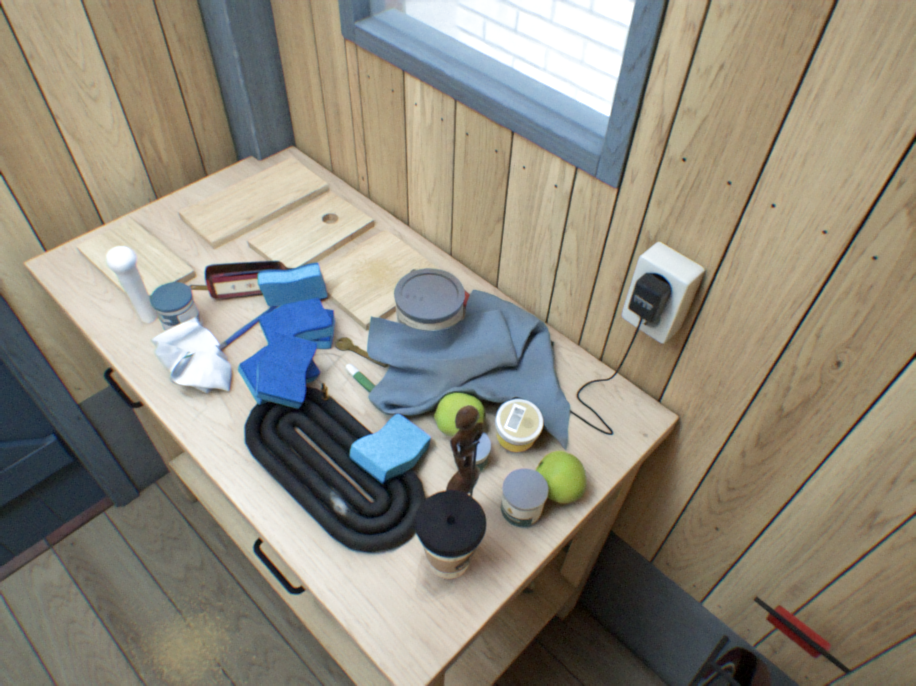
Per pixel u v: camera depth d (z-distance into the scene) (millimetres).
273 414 978
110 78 1185
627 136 818
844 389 802
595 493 942
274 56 1283
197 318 1078
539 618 1458
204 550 1748
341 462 935
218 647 1598
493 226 1110
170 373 1043
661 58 737
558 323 1129
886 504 850
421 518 787
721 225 799
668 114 769
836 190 680
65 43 1091
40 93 1106
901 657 981
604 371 1082
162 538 1763
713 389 956
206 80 1307
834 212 694
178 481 1750
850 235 695
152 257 1182
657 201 847
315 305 1074
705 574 1226
